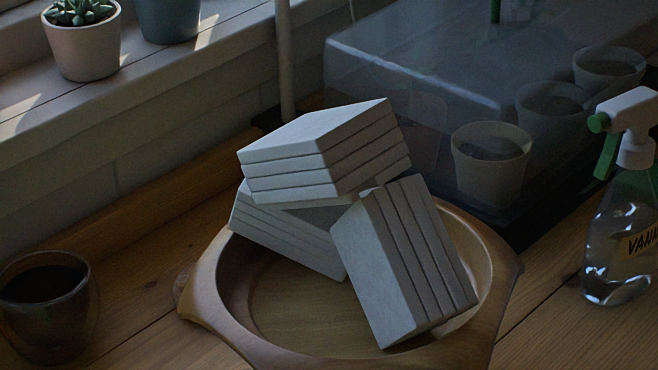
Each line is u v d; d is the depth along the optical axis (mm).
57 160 1014
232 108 1184
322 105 1253
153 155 1120
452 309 747
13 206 994
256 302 850
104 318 1005
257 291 861
